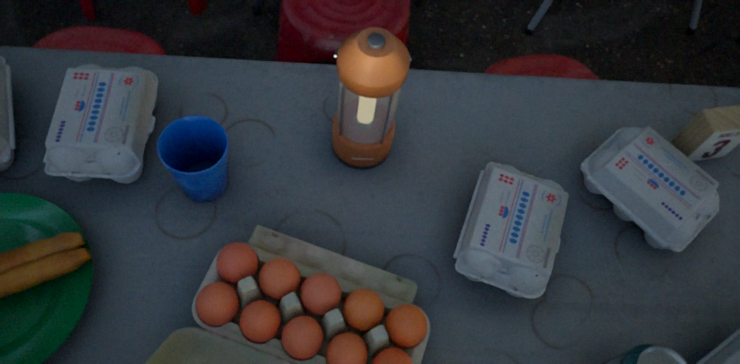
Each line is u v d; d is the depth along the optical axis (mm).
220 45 1771
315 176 762
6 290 626
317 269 673
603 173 736
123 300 667
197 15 1815
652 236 723
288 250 680
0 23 1733
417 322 626
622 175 724
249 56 1762
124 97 710
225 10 1835
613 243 757
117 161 680
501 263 670
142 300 669
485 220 679
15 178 722
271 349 628
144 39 1196
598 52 1898
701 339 709
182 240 706
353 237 728
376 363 611
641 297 727
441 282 712
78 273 659
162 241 703
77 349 639
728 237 777
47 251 642
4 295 630
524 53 1867
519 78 866
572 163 807
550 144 818
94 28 1197
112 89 714
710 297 735
